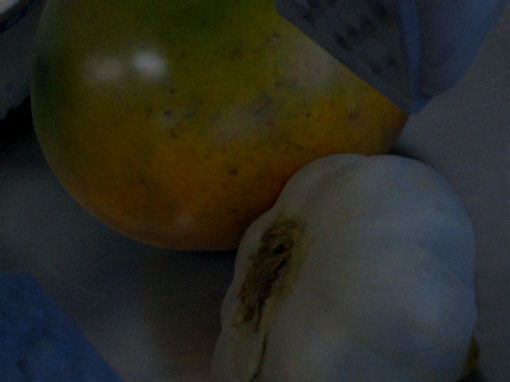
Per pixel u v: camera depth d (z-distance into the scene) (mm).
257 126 142
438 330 110
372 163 125
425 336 110
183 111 141
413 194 120
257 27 142
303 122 144
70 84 151
